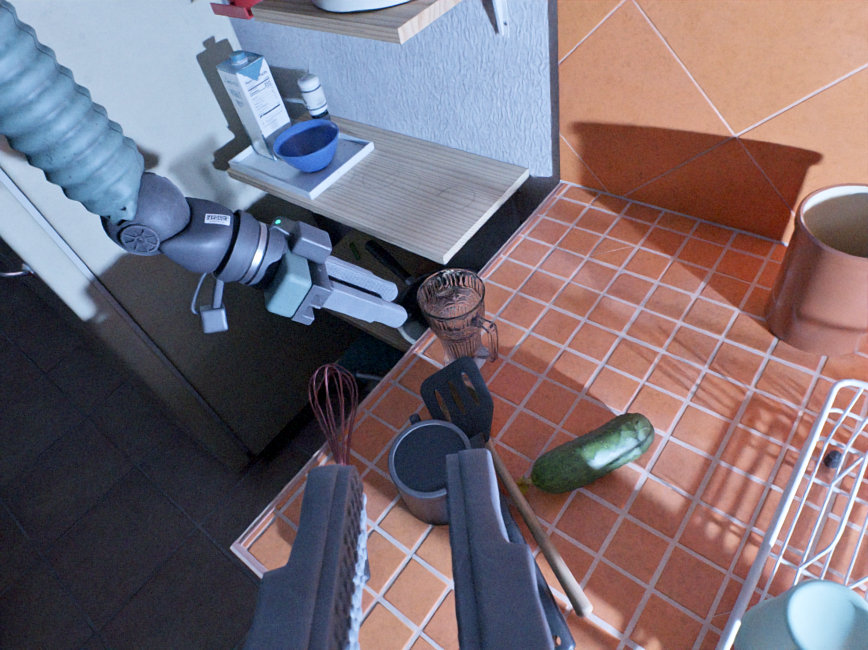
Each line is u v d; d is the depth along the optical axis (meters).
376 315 0.607
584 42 0.754
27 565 1.714
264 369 1.589
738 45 0.641
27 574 1.694
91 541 1.727
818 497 0.558
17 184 0.964
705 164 0.766
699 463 0.602
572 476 0.583
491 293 0.814
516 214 1.075
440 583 0.572
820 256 0.568
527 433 0.662
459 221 0.929
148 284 1.217
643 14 0.683
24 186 0.968
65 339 2.357
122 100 1.037
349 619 0.115
